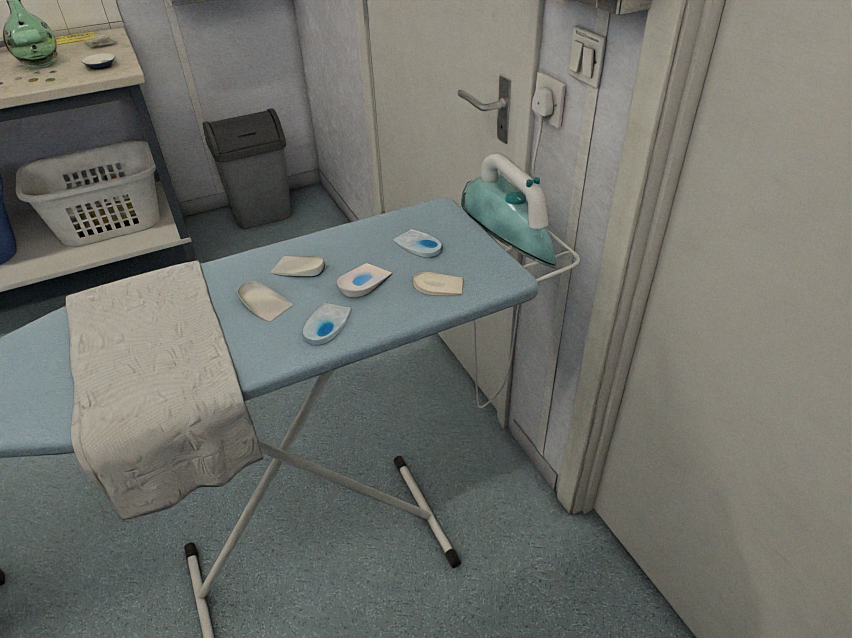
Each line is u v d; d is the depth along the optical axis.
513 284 1.133
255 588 1.614
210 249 2.819
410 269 1.177
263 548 1.698
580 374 1.455
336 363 1.008
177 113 2.760
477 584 1.605
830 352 0.920
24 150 2.577
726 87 0.941
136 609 1.581
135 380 0.970
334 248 1.238
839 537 1.010
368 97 2.178
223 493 1.835
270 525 1.751
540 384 1.685
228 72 2.756
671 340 1.233
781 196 0.914
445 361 2.229
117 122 2.673
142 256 2.791
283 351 1.015
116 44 2.296
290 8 2.717
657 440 1.379
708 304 1.113
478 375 2.087
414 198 2.117
